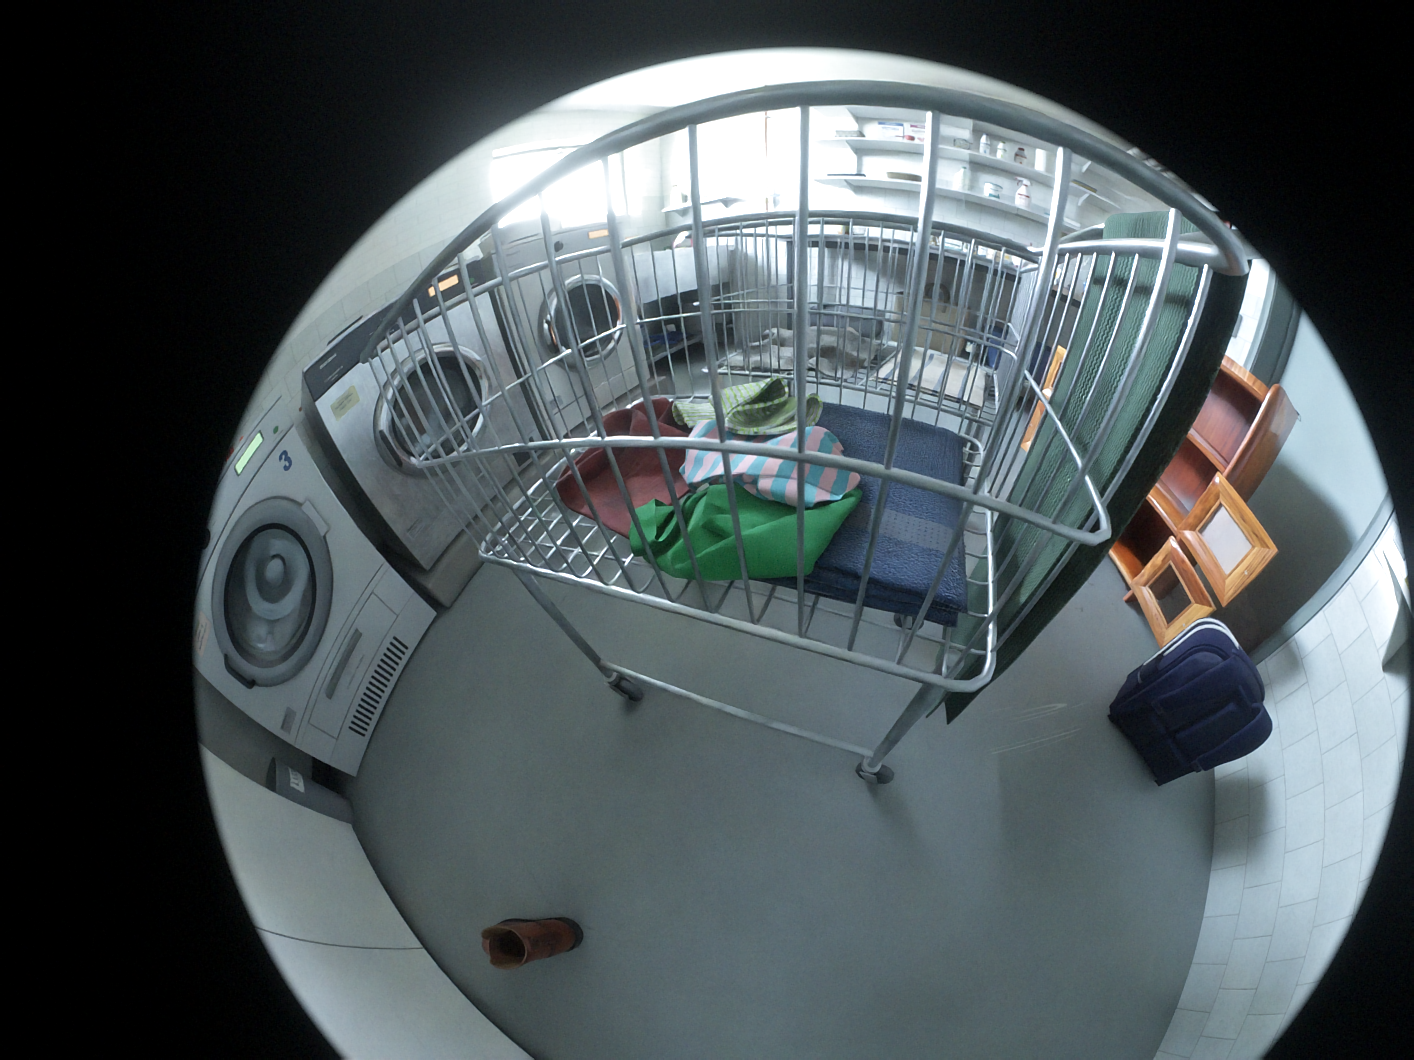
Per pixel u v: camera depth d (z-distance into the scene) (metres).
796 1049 0.435
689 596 0.938
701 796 0.695
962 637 0.539
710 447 0.152
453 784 0.655
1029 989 0.465
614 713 0.776
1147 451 0.163
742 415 0.425
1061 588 0.302
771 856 0.640
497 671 0.822
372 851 0.490
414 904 0.459
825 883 0.615
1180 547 0.669
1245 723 0.369
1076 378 0.161
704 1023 0.459
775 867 0.630
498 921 0.507
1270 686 0.470
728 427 0.400
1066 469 0.259
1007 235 0.928
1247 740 0.341
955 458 0.398
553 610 0.498
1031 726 0.764
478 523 0.958
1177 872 0.530
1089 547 0.255
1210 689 0.416
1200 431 0.576
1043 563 0.292
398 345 0.310
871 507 0.337
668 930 0.557
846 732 0.765
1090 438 0.213
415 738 0.702
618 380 1.332
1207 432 0.547
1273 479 0.448
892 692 0.809
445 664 0.830
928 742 0.752
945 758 0.734
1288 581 0.453
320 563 0.362
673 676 0.824
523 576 0.420
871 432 0.419
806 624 0.293
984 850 0.634
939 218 1.002
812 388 1.657
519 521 0.253
